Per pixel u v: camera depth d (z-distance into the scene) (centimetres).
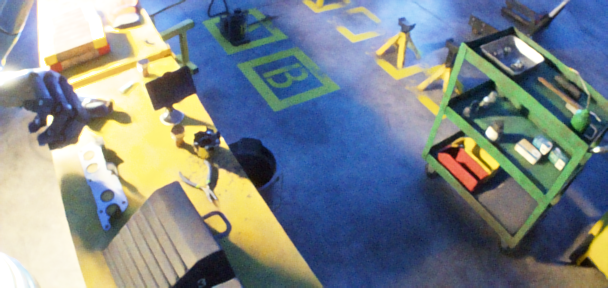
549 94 164.1
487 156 221.0
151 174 106.7
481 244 205.7
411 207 220.5
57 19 153.3
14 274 147.6
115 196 100.5
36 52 300.4
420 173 237.2
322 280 189.0
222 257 79.3
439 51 327.4
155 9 347.9
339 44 321.4
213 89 275.6
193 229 79.6
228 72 288.8
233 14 299.0
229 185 106.2
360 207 218.8
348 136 253.7
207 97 269.8
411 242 205.5
